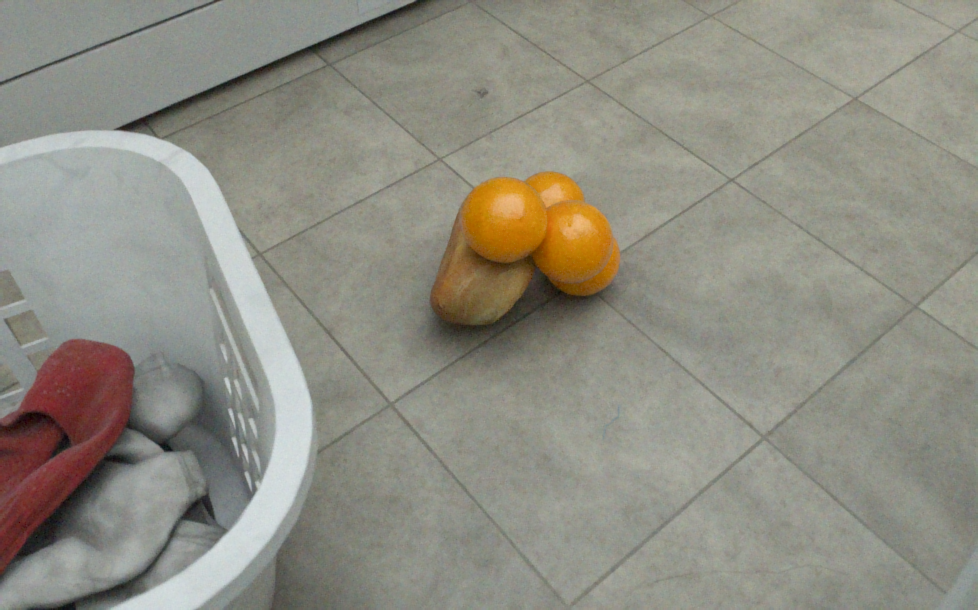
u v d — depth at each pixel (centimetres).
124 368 57.9
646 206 89.5
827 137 96.9
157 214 58.2
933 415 73.3
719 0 115.1
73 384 56.5
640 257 84.9
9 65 82.8
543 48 107.8
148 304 64.1
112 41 88.6
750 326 79.4
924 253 85.4
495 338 78.3
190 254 58.0
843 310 80.6
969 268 84.1
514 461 70.2
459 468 69.8
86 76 88.8
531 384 75.1
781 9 113.8
